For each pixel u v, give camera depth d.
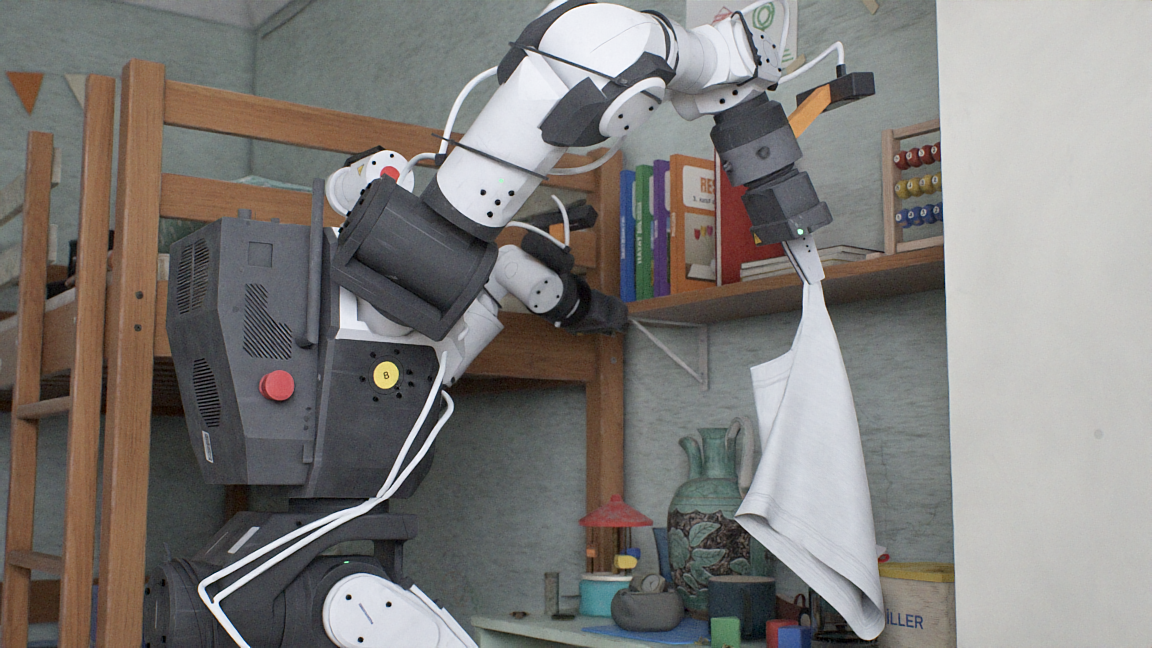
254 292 1.370
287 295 1.390
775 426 1.423
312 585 1.416
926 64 1.908
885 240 1.790
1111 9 1.039
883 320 1.942
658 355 2.381
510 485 2.767
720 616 1.773
